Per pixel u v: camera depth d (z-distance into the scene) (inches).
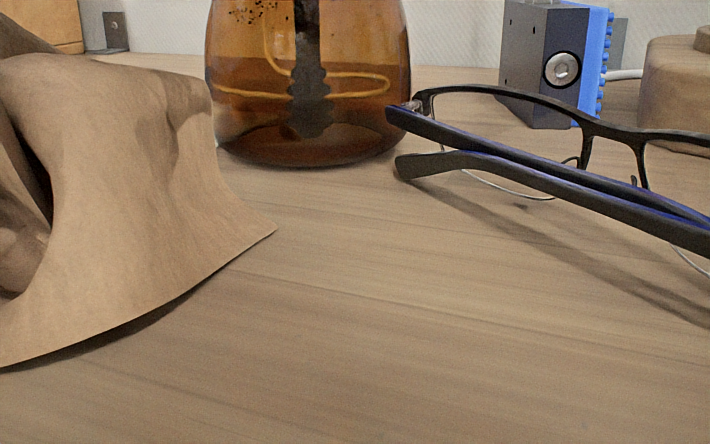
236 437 3.76
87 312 4.30
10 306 4.42
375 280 5.57
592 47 9.99
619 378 4.19
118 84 5.37
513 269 5.71
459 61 16.96
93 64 5.36
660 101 9.12
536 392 4.08
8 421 3.94
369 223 6.79
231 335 4.79
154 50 21.09
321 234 6.55
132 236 4.64
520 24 11.33
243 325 4.92
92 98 5.02
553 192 5.52
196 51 20.40
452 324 4.87
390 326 4.86
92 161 4.67
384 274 5.67
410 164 7.68
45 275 4.28
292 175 8.40
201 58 19.34
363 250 6.16
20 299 4.36
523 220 6.77
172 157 5.91
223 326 4.92
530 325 4.83
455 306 5.12
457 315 4.99
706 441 3.63
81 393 4.18
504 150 6.17
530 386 4.14
